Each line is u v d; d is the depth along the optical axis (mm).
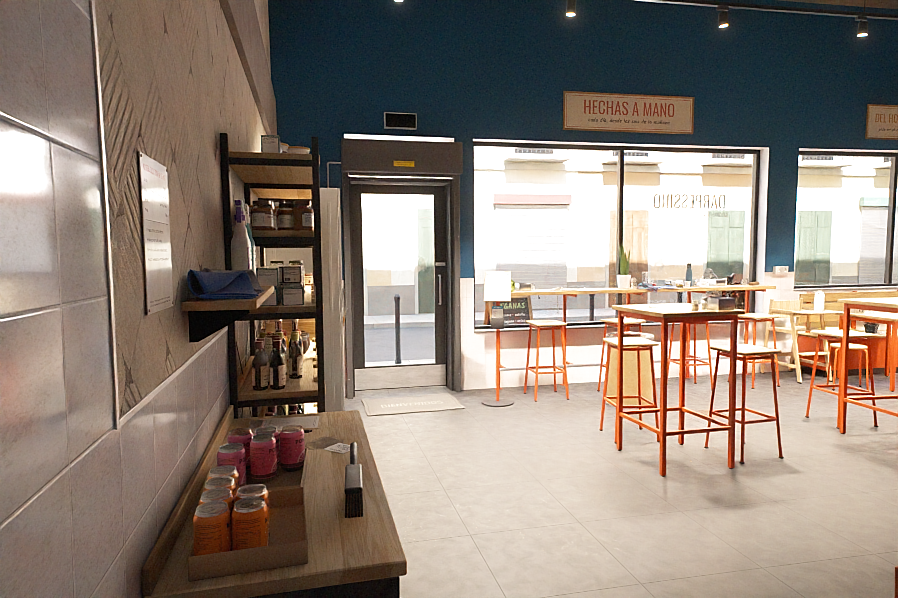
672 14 6526
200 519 1108
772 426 4929
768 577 2669
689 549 2909
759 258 7092
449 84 6030
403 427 4950
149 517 1114
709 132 6732
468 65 6060
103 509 876
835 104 7072
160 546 1131
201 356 1661
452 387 6257
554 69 6269
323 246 4252
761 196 7041
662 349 3780
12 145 637
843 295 7229
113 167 957
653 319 3867
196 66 1728
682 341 4396
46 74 726
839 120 7100
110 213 935
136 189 1080
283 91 5677
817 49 6963
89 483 824
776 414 4163
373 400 5836
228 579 1105
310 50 5706
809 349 6995
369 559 1167
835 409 5454
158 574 1109
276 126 5636
